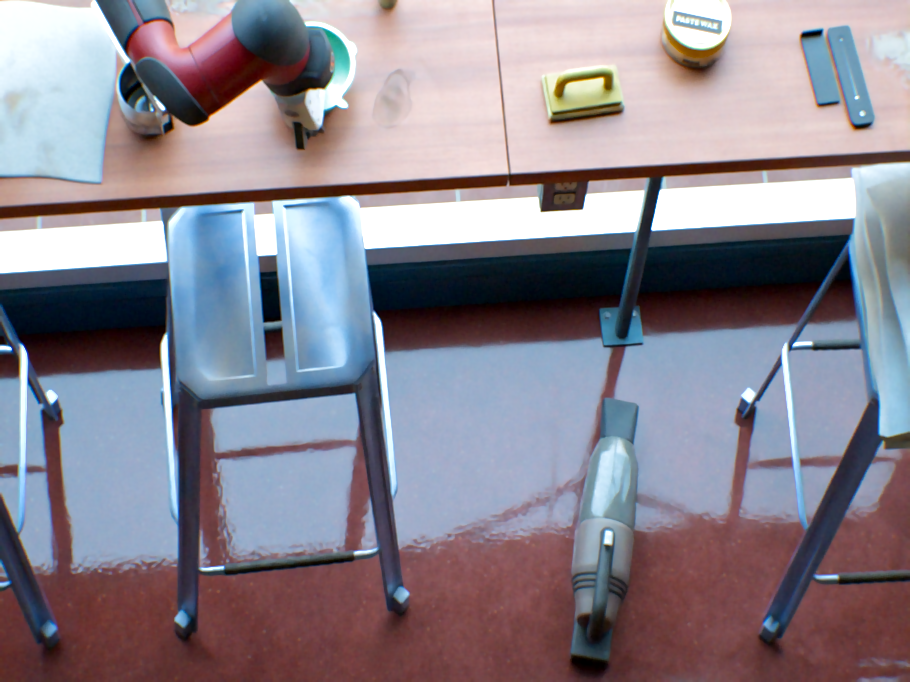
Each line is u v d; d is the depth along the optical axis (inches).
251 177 125.38
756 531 163.93
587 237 164.34
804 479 165.72
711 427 167.04
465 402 166.95
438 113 127.53
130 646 158.35
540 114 127.81
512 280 167.55
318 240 137.96
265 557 161.46
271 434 165.24
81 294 163.54
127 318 166.91
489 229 163.76
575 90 127.71
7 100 126.61
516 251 165.11
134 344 167.59
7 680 156.92
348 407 166.37
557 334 169.49
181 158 125.66
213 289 136.33
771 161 127.57
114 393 165.95
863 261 137.00
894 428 132.52
